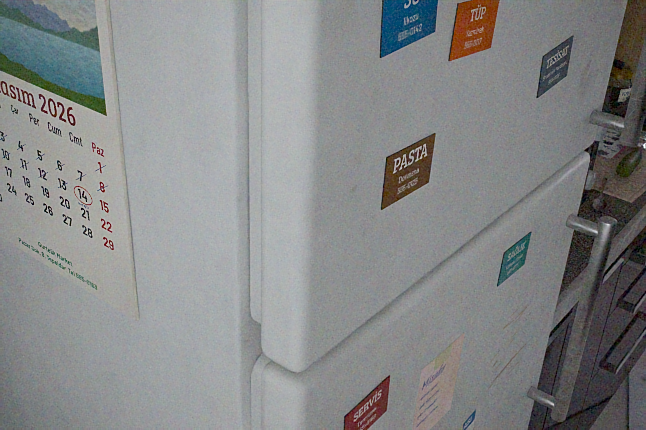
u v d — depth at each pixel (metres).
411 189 0.634
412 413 0.816
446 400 0.886
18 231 0.799
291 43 0.475
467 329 0.862
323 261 0.566
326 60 0.485
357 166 0.558
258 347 0.656
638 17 2.137
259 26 0.503
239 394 0.660
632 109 0.909
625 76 2.115
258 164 0.553
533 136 0.819
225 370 0.658
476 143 0.709
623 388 2.475
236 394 0.661
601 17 0.859
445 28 0.591
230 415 0.680
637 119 0.911
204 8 0.512
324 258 0.566
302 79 0.483
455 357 0.861
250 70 0.523
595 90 0.931
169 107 0.574
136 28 0.564
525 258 0.934
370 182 0.581
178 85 0.558
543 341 1.141
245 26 0.511
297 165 0.513
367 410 0.717
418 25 0.555
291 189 0.524
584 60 0.863
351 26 0.494
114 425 0.838
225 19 0.503
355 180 0.563
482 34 0.640
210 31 0.516
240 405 0.667
